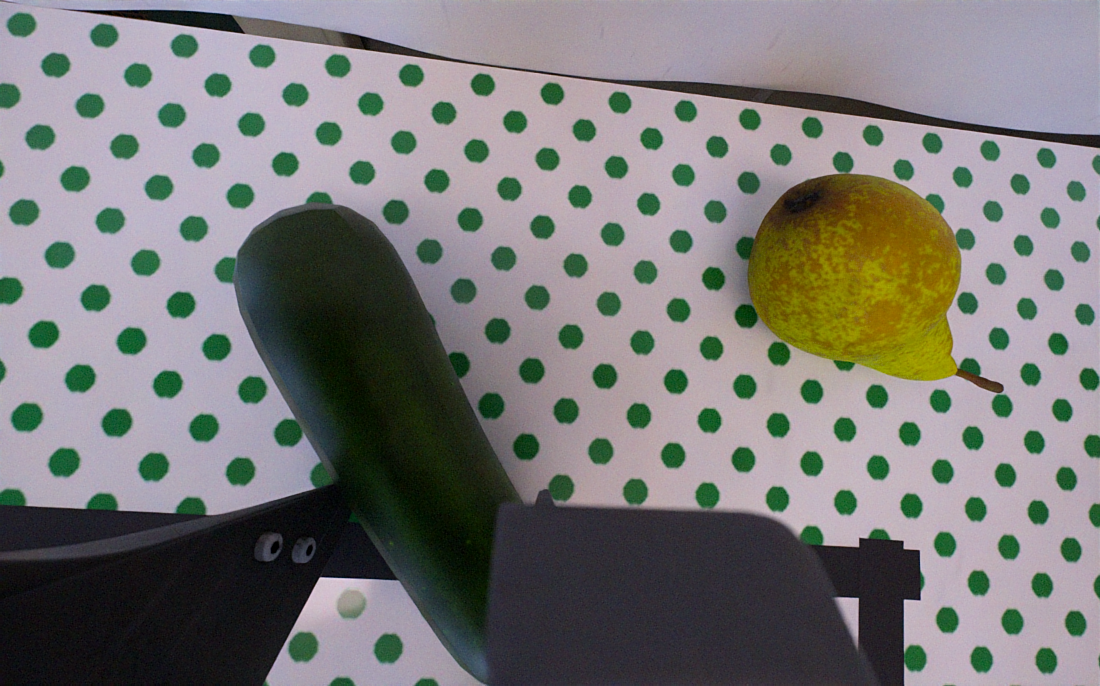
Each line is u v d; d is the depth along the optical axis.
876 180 0.130
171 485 0.150
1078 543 0.180
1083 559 0.179
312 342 0.110
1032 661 0.173
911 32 0.156
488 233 0.170
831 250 0.127
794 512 0.170
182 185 0.161
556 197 0.174
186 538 0.084
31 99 0.159
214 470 0.152
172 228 0.159
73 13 0.164
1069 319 0.191
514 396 0.164
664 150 0.181
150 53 0.165
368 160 0.169
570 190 0.175
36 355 0.150
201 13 0.373
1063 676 0.173
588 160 0.177
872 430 0.177
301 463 0.155
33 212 0.155
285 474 0.154
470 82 0.176
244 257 0.110
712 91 0.420
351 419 0.114
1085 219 0.197
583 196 0.176
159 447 0.151
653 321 0.173
